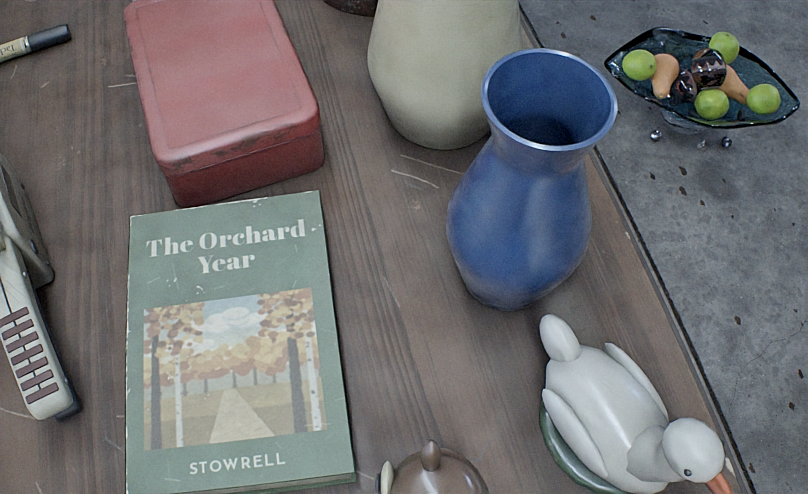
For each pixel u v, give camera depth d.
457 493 0.357
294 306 0.520
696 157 1.528
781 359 1.283
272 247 0.546
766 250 1.405
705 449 0.369
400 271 0.566
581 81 0.410
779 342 1.301
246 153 0.565
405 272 0.566
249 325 0.514
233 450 0.468
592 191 0.599
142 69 0.592
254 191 0.609
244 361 0.500
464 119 0.566
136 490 0.454
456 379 0.520
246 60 0.593
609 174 1.514
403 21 0.513
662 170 1.512
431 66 0.527
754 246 1.410
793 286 1.360
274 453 0.466
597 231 0.579
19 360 0.463
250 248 0.546
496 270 0.469
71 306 0.558
